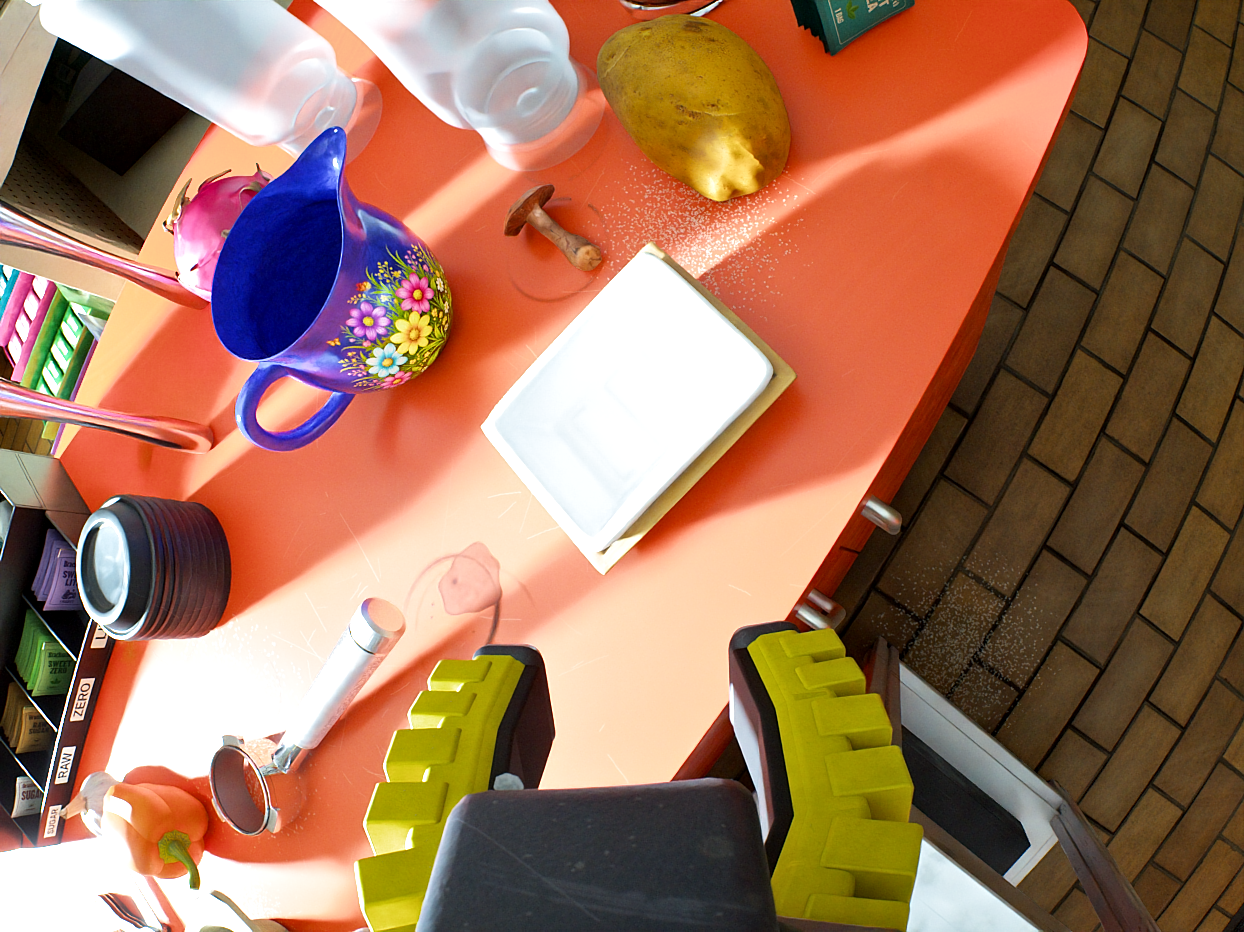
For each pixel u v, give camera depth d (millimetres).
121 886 531
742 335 332
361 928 403
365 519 455
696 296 341
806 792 98
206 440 506
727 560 373
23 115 462
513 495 420
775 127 336
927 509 1135
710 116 329
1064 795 897
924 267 351
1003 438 1099
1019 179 335
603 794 53
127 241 725
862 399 357
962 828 833
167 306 559
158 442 470
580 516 353
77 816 562
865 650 1146
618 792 53
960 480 1119
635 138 368
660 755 374
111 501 458
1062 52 327
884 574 1149
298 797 446
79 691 528
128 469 556
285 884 456
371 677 442
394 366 392
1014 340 1104
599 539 345
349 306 346
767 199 385
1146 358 1011
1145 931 461
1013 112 337
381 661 398
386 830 99
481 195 451
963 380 1132
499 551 419
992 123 342
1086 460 1042
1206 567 938
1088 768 979
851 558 964
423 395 449
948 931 330
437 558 433
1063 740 1003
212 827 486
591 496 367
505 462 424
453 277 451
